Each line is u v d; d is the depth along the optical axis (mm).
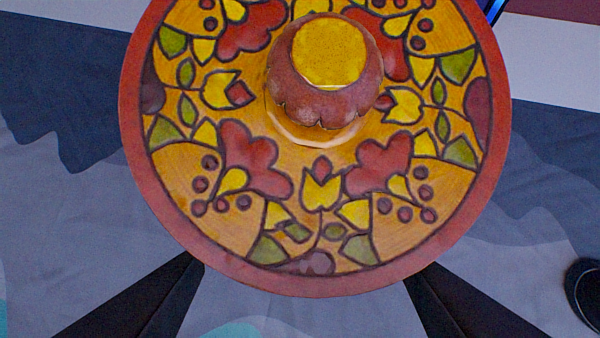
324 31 101
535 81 465
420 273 132
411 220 130
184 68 134
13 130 477
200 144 131
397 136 133
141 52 134
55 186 449
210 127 131
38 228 433
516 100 457
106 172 452
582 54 475
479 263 397
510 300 384
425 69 137
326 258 127
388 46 137
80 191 445
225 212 128
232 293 399
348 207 130
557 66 471
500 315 104
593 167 425
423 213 130
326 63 100
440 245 129
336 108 104
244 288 400
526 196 418
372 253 128
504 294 386
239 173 130
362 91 104
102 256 419
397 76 136
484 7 362
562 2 470
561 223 407
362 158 132
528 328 98
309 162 131
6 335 396
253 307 394
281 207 129
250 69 134
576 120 445
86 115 479
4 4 547
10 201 445
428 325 121
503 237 405
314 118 106
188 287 135
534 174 426
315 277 126
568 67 470
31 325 398
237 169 130
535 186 421
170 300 117
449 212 131
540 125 445
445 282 123
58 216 436
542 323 376
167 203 128
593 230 403
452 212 131
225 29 136
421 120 134
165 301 113
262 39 136
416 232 129
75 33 523
